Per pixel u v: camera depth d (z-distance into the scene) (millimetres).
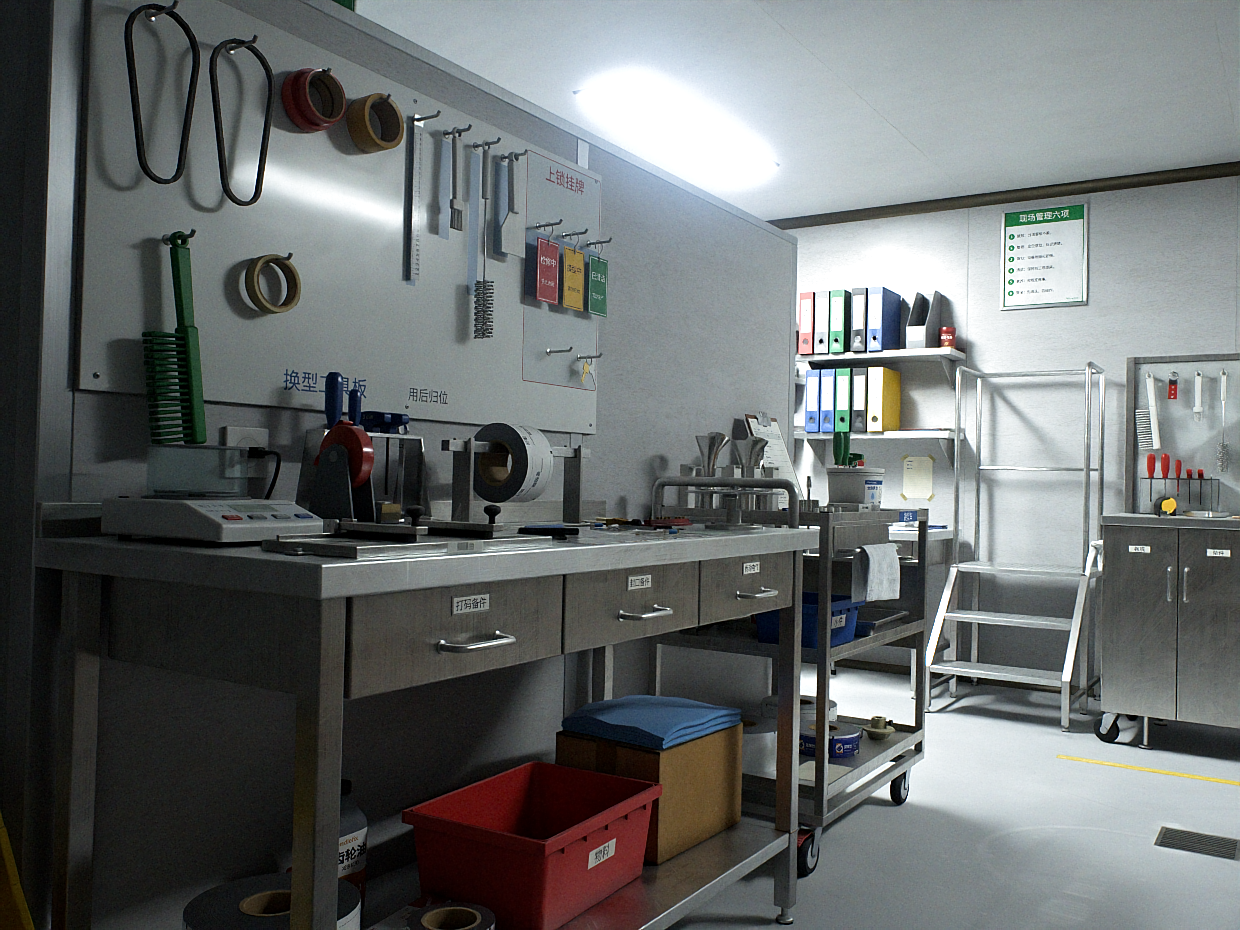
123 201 1550
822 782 2526
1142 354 4811
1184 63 3556
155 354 1544
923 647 3179
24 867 1451
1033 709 4558
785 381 3556
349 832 1768
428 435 2112
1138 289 4827
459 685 2196
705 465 2802
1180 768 3635
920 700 3180
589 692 2596
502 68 3735
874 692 4854
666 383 2895
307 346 1838
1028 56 3528
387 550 1267
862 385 5228
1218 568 3752
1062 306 5002
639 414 2780
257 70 1745
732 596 2032
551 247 2377
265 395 1764
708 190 5232
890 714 4392
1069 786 3382
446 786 2166
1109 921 2325
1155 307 4787
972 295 5234
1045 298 5041
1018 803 3185
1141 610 3883
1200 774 3563
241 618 1320
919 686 3182
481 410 2227
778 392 3510
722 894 2428
